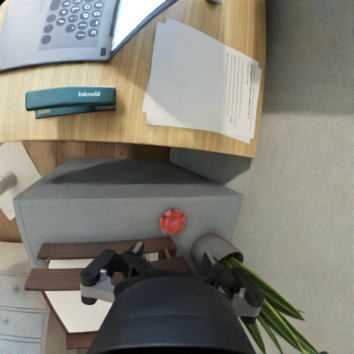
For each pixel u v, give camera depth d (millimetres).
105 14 172
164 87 272
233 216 510
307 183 324
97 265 110
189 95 296
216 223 486
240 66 320
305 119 315
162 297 58
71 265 317
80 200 305
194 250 446
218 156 644
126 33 154
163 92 274
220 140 359
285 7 266
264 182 445
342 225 242
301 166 338
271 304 257
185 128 316
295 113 338
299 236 338
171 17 226
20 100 171
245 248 506
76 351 540
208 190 500
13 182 653
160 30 228
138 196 371
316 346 219
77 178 442
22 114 181
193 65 278
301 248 329
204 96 309
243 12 273
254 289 110
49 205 277
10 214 709
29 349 253
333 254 252
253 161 482
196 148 340
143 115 275
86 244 323
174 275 124
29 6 101
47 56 161
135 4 130
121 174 560
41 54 154
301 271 319
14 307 369
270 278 403
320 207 293
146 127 284
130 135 277
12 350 211
